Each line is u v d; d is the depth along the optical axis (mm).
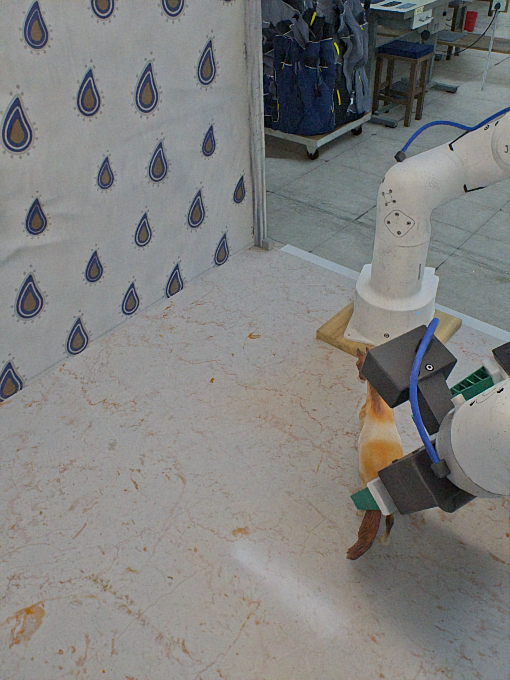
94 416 874
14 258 822
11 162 764
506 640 612
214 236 1133
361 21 3500
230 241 1176
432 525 718
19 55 718
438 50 5714
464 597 648
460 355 955
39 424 865
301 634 622
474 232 3017
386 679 586
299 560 687
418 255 867
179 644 618
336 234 3042
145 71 865
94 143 848
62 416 876
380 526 719
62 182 833
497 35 6094
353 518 728
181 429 849
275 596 655
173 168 983
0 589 670
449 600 646
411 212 815
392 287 900
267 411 872
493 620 628
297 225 3127
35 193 808
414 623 628
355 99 3836
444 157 828
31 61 732
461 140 848
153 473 790
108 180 892
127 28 815
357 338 959
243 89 1035
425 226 840
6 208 784
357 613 638
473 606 640
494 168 822
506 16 6748
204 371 943
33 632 632
